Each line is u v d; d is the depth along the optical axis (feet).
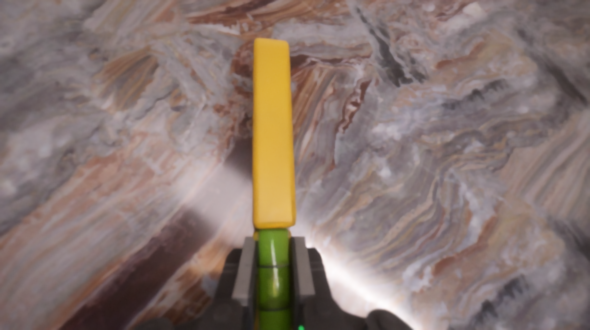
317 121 0.521
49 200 0.390
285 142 0.351
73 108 0.438
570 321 0.494
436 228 0.499
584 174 0.617
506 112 0.629
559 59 0.732
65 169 0.407
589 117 0.682
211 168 0.452
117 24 0.501
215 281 0.400
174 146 0.451
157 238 0.403
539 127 0.635
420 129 0.564
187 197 0.430
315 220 0.459
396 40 0.631
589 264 0.542
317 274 0.319
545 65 0.712
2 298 0.346
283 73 0.385
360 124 0.538
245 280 0.286
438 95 0.604
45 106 0.430
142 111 0.459
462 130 0.586
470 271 0.486
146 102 0.465
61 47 0.466
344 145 0.516
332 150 0.507
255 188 0.327
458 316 0.456
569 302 0.506
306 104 0.528
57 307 0.354
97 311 0.361
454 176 0.544
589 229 0.570
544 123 0.643
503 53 0.693
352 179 0.497
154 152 0.441
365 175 0.505
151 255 0.394
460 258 0.490
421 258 0.475
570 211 0.575
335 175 0.493
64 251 0.375
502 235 0.523
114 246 0.389
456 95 0.614
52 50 0.461
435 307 0.453
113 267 0.380
